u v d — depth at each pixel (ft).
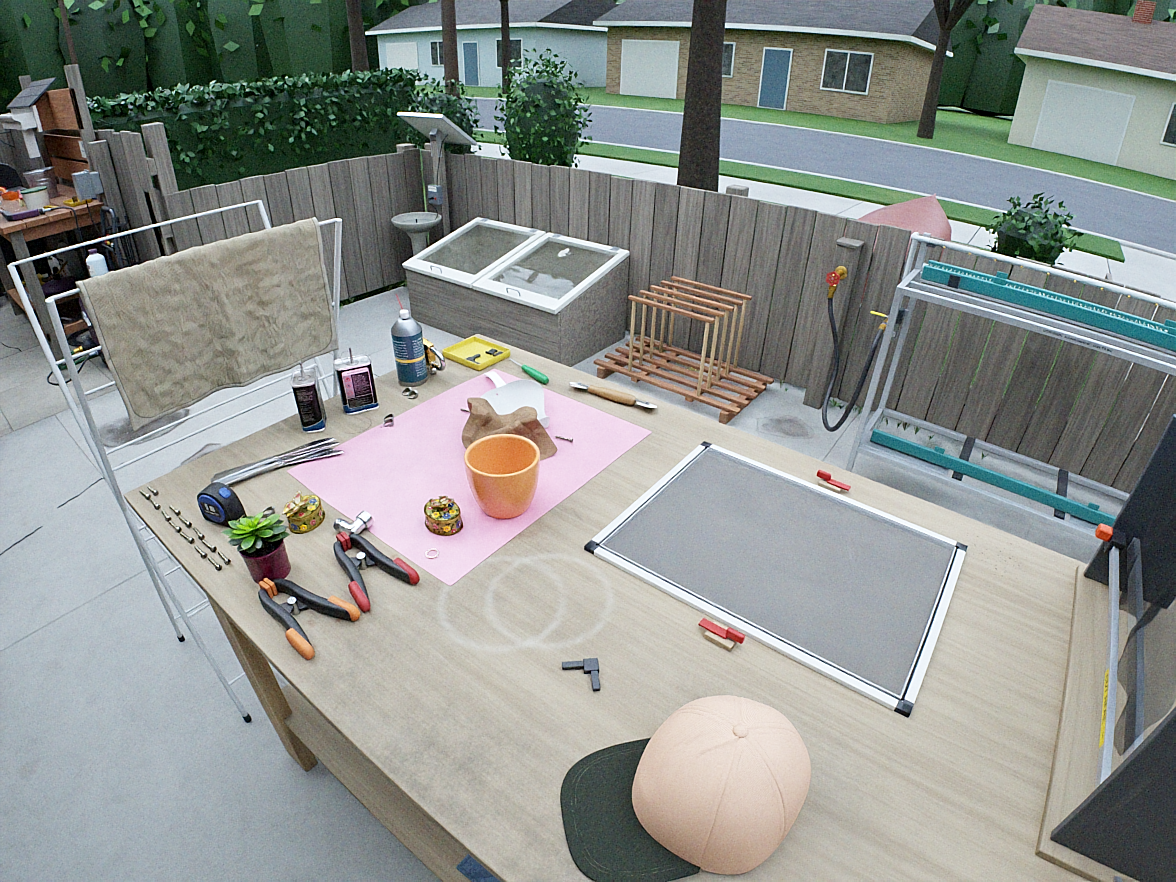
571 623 2.724
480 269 13.880
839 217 8.877
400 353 4.358
